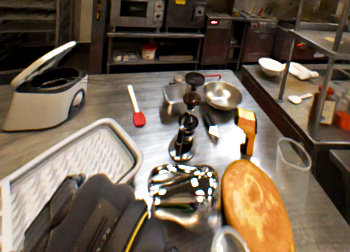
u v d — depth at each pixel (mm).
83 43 3435
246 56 3500
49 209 400
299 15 1300
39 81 1137
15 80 1027
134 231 369
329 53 1075
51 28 2746
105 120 1019
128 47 3378
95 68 2794
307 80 1737
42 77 1146
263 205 842
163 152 985
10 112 1053
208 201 758
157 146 1008
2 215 780
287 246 791
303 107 1390
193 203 754
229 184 870
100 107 1187
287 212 894
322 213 934
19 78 1023
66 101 1066
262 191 872
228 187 860
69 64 3070
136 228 371
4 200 802
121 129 981
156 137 1051
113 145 949
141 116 1144
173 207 763
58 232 374
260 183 891
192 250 769
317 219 913
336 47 1070
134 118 1125
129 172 843
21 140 1027
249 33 3417
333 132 1241
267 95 1488
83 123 1085
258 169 935
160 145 1015
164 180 810
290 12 4475
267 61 1807
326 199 976
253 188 870
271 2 4273
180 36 3049
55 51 1044
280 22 3770
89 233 375
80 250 371
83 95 1172
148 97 1313
